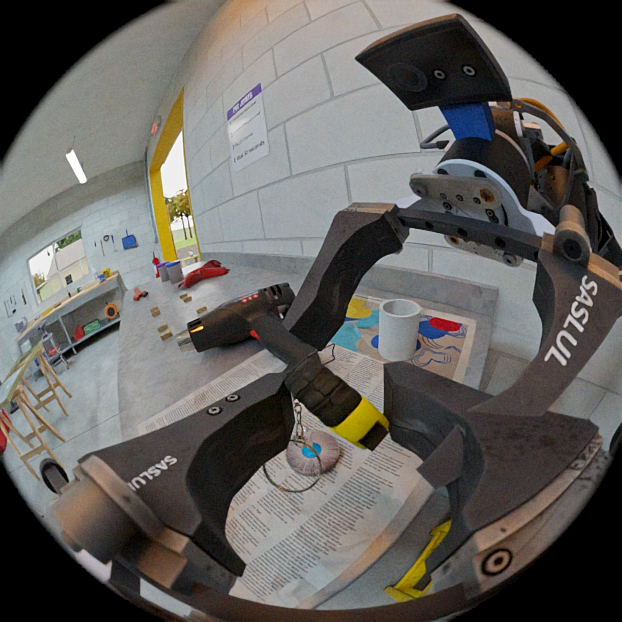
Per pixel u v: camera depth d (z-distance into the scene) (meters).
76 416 1.106
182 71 0.765
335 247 0.119
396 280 0.491
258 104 0.539
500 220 0.065
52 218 1.663
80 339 2.308
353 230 0.116
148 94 1.005
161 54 0.484
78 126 0.659
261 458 0.066
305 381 0.069
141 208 3.117
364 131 0.386
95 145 1.286
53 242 1.866
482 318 0.346
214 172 0.928
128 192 2.801
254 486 0.159
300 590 0.058
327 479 0.161
